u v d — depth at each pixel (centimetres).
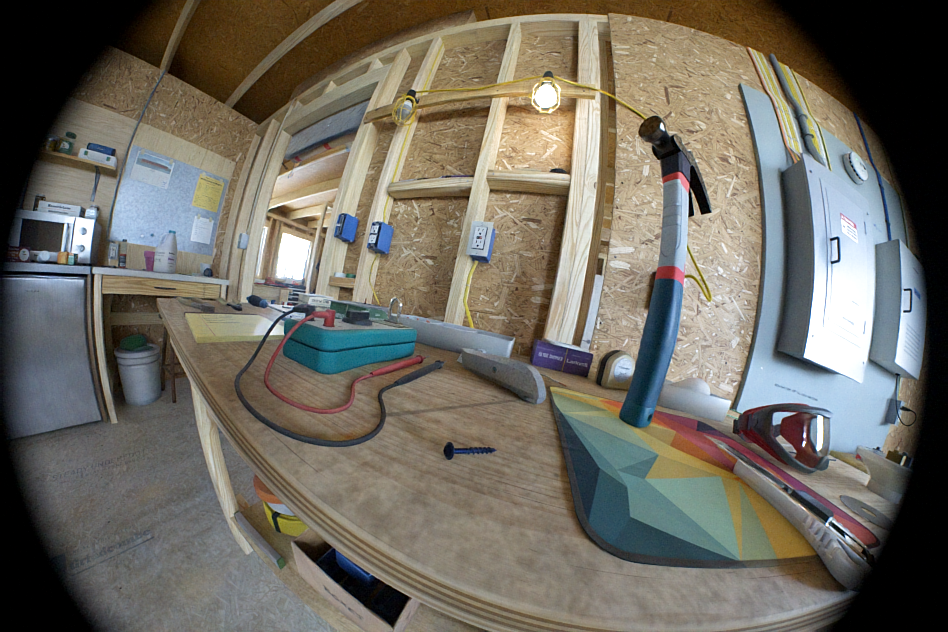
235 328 20.5
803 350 23.2
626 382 35.6
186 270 105.0
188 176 82.0
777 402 31.8
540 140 58.3
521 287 65.6
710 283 39.9
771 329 32.2
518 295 66.1
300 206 343.9
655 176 41.6
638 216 45.0
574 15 37.2
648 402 17.3
